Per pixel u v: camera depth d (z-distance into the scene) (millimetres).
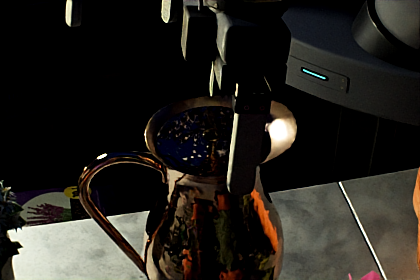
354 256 750
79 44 1649
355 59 850
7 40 1595
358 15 891
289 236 778
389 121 1224
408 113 855
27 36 1600
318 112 2363
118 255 758
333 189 838
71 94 2044
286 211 810
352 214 803
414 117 855
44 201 1560
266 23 458
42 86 1637
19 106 1985
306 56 888
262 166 2146
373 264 739
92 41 1651
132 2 2831
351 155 1331
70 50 1656
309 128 2293
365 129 1270
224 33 449
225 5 468
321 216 802
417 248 724
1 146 2227
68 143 2235
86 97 2439
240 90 456
